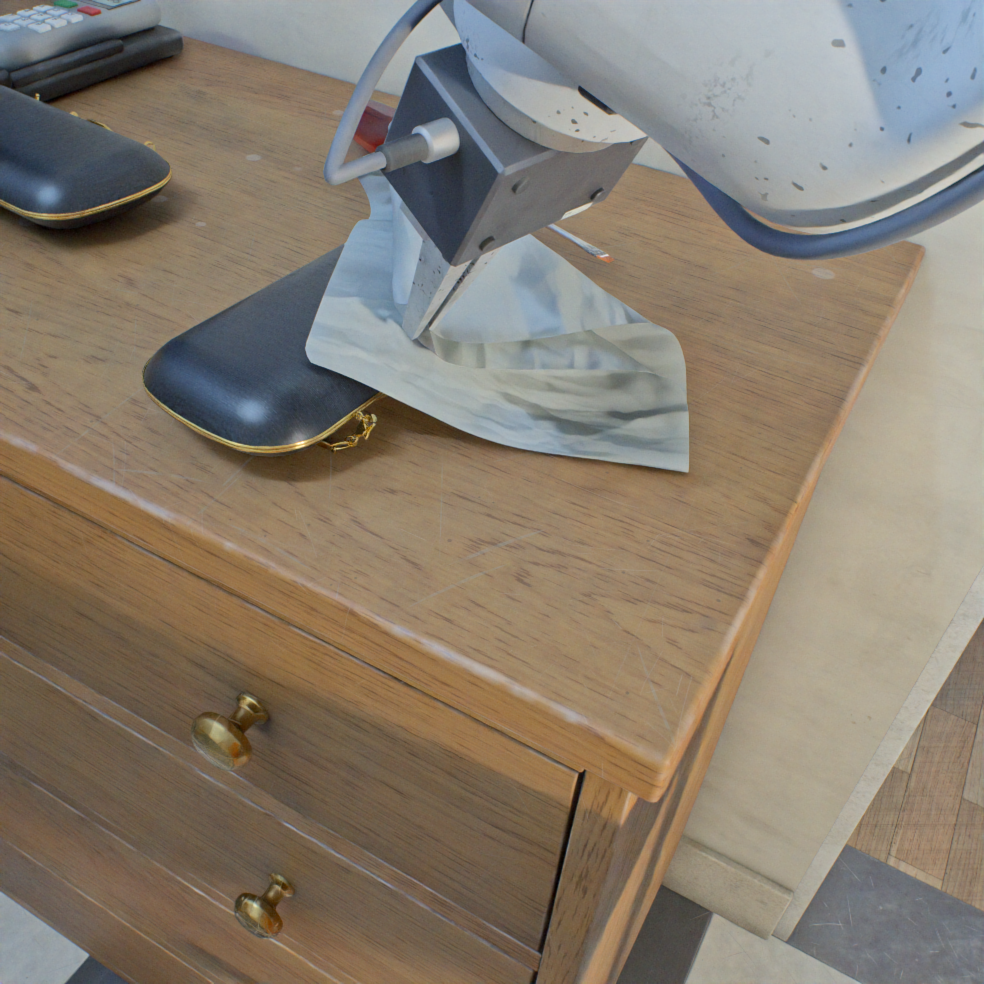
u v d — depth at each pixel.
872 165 0.160
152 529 0.416
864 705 0.900
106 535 0.467
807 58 0.153
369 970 0.632
